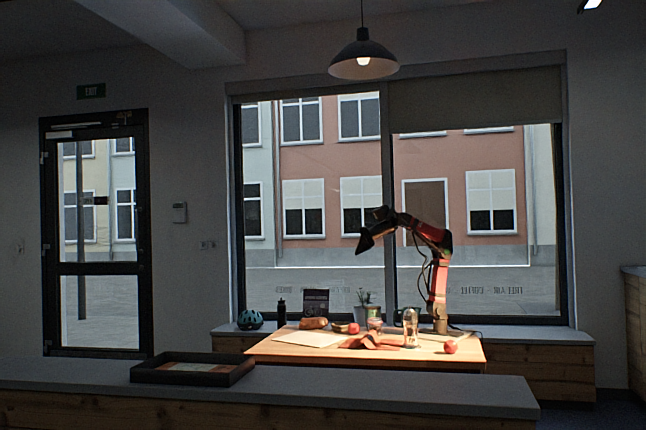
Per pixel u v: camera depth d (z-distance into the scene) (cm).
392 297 387.8
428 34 377.9
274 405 128.8
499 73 372.8
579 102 353.3
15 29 395.4
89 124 440.2
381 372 143.1
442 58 375.3
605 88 349.5
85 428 141.6
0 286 466.0
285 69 403.8
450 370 192.6
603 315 348.5
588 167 351.5
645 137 343.5
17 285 461.6
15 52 446.1
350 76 254.8
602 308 348.6
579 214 352.6
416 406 119.3
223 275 414.5
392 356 197.1
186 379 136.2
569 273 358.9
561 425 306.5
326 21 396.3
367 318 244.1
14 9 359.8
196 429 133.7
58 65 453.6
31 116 459.8
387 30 385.1
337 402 123.7
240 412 130.9
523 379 133.4
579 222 352.5
